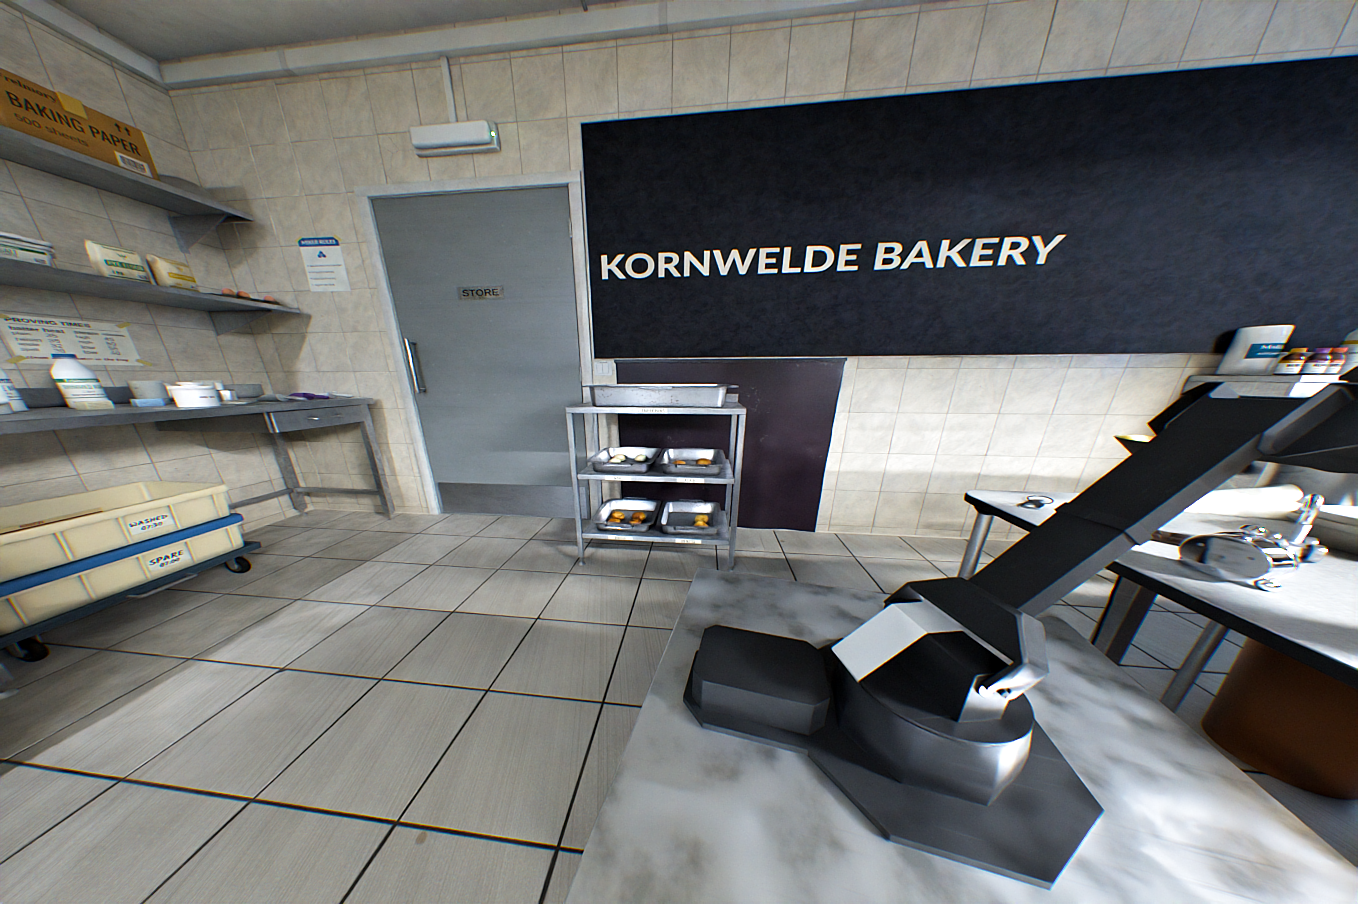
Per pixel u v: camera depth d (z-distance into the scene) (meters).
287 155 1.653
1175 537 0.540
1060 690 0.372
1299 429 0.232
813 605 0.510
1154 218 1.349
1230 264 1.366
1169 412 0.295
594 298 1.676
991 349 1.552
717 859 0.242
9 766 0.782
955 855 0.239
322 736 0.845
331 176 1.660
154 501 1.261
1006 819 0.258
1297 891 0.227
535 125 1.502
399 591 1.416
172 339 1.668
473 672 1.027
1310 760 0.711
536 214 1.612
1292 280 1.360
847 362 1.657
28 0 1.264
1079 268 1.425
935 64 1.299
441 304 1.793
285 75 1.540
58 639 1.161
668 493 1.969
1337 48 1.175
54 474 1.378
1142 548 0.513
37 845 0.650
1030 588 0.271
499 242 1.668
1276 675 0.731
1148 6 1.194
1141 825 0.260
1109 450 1.646
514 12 1.383
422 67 1.484
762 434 1.800
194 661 1.070
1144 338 1.474
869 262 1.501
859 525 1.908
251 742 0.832
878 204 1.434
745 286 1.585
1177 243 1.364
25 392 1.299
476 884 0.598
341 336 1.909
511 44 1.399
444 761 0.789
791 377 1.697
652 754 0.310
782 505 1.918
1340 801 0.710
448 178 1.605
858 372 1.665
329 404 1.712
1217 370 1.458
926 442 1.730
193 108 1.636
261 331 1.954
